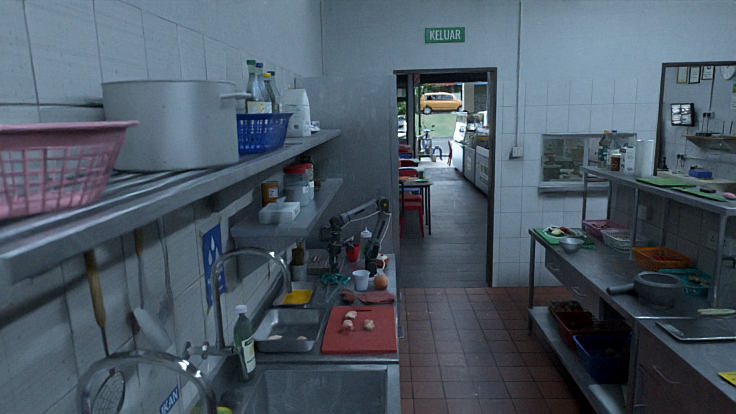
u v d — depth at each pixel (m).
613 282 2.604
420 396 3.134
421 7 4.554
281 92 2.723
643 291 2.250
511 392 3.153
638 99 4.632
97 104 1.004
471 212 8.741
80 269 0.941
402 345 3.826
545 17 4.528
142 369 1.168
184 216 1.420
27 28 0.813
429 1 4.542
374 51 4.645
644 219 3.174
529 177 4.810
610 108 4.658
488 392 3.161
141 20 1.189
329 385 1.794
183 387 1.393
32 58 0.822
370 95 3.083
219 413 1.481
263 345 1.909
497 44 4.589
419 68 4.658
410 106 15.452
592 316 3.436
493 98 4.671
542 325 3.596
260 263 1.879
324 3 4.581
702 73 6.472
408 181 7.311
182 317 1.395
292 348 1.909
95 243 0.476
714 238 2.484
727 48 4.515
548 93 4.654
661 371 1.978
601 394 2.683
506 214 4.888
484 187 10.048
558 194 4.831
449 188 11.501
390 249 3.266
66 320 0.898
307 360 1.863
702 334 1.947
